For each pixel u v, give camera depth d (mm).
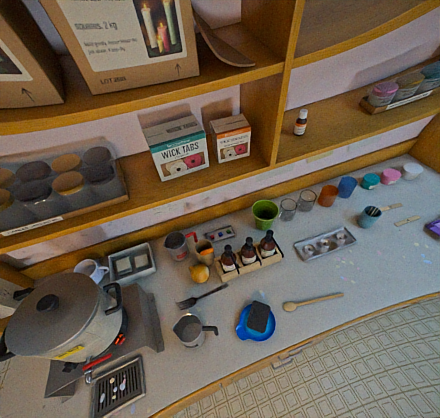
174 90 499
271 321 940
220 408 1550
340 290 1001
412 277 1021
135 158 817
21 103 472
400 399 1568
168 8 437
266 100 654
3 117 461
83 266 1086
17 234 668
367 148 1280
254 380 1612
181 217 1143
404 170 1283
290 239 1144
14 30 419
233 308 983
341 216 1201
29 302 657
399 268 1042
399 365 1644
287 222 1199
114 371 885
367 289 999
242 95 786
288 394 1568
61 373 786
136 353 918
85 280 681
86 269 1105
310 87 888
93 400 847
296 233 1161
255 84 684
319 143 804
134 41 454
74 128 715
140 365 885
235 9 648
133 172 780
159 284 1058
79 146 756
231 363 880
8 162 733
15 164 741
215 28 652
